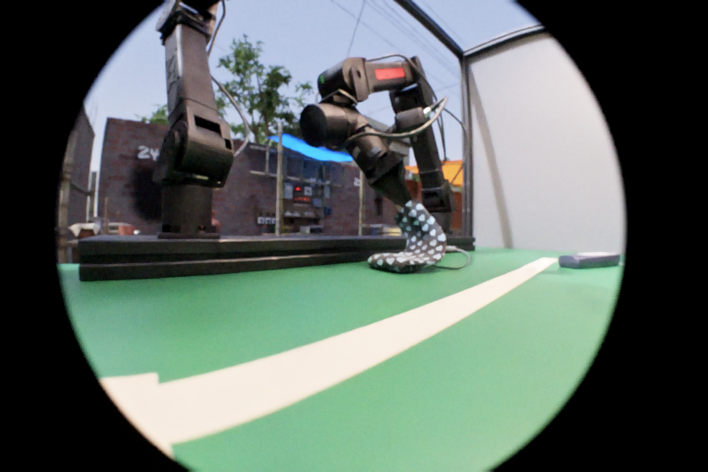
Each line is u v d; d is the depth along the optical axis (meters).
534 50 0.736
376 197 5.499
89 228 1.315
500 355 0.104
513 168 0.822
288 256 0.338
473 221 0.935
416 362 0.101
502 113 0.846
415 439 0.059
